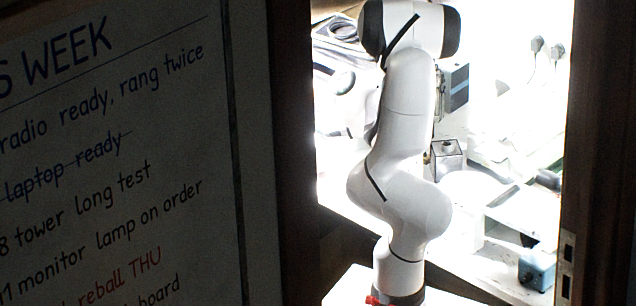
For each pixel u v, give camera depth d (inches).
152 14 58.65
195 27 60.90
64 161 57.52
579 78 98.66
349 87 116.68
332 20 144.83
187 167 63.47
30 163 56.13
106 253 61.22
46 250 58.37
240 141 66.31
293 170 69.38
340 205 133.30
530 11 143.41
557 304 109.16
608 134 98.64
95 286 61.36
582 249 104.24
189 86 61.83
